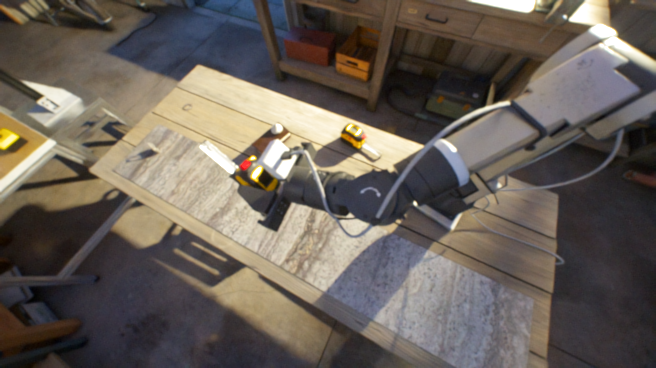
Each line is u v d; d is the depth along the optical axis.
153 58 2.231
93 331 1.226
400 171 0.219
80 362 1.167
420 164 0.211
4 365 0.898
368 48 1.810
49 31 2.533
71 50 2.356
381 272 0.525
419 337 0.467
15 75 2.225
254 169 0.335
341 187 0.242
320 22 1.744
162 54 2.252
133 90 2.044
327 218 0.587
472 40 1.051
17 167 0.851
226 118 0.754
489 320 0.474
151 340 1.195
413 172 0.211
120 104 1.974
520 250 0.532
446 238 0.552
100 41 2.401
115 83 2.097
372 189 0.222
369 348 1.136
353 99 1.869
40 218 1.534
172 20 2.508
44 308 1.269
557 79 0.187
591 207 1.390
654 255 1.257
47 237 1.473
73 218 1.523
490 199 0.590
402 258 0.536
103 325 1.236
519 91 1.146
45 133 1.246
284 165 0.253
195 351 1.165
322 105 1.857
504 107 0.203
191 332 1.203
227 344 1.172
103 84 2.099
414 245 0.547
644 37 1.170
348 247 0.553
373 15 1.165
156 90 2.029
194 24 2.454
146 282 1.323
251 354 1.148
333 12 1.830
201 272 1.333
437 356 0.452
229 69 2.105
